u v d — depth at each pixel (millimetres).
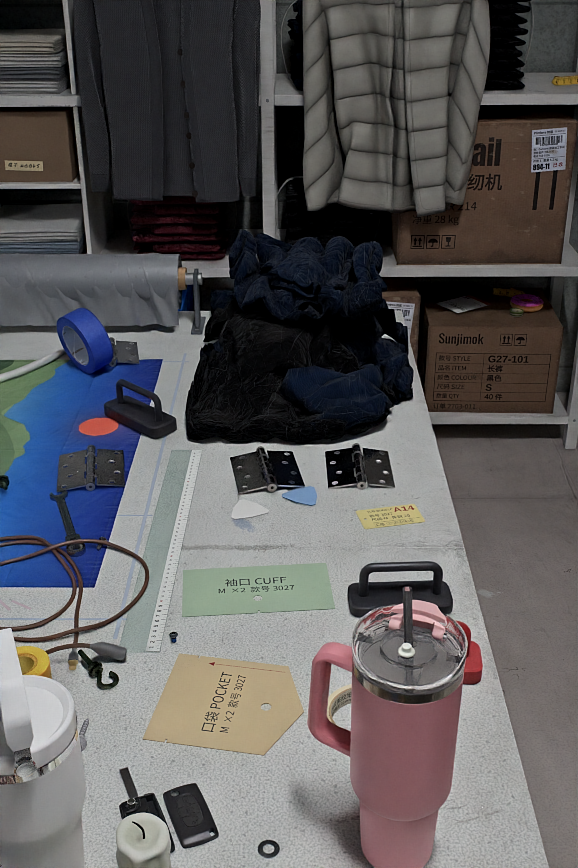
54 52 2789
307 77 2683
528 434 3410
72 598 1268
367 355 1806
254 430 1633
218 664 1162
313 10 2611
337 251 1816
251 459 1582
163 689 1127
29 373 1901
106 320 2065
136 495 1503
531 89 2875
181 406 1774
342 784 1003
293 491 1502
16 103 2825
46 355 1939
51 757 784
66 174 2958
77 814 834
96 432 1684
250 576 1316
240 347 1690
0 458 1605
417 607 850
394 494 1502
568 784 2042
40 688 840
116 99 2724
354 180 2803
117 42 2659
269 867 916
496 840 941
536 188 2950
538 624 2501
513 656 2394
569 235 3384
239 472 1553
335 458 1592
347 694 1097
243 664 1162
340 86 2690
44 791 791
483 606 2567
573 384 3211
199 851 932
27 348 2014
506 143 2890
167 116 2788
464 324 3165
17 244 3047
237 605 1261
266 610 1252
